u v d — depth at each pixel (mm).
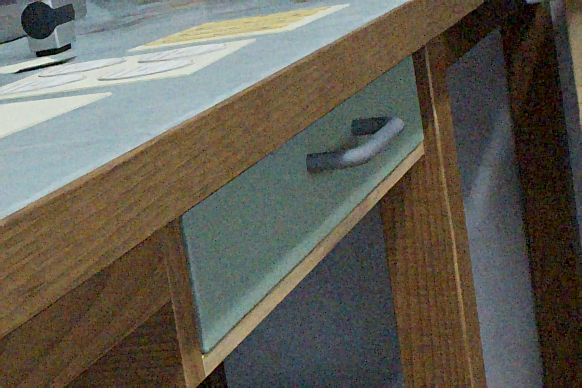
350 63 744
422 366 1118
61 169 471
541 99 1689
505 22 1691
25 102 681
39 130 580
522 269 1801
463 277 1108
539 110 1692
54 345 516
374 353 1906
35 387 500
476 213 1814
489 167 1796
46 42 947
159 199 504
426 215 1095
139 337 626
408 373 1124
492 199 1802
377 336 1900
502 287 1816
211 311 648
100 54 888
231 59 719
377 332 1899
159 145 509
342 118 869
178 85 648
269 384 1980
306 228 784
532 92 1692
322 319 1929
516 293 1810
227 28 883
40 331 508
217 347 655
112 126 552
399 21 851
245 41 788
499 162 1789
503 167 1788
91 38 1037
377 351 1904
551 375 1742
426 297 1107
